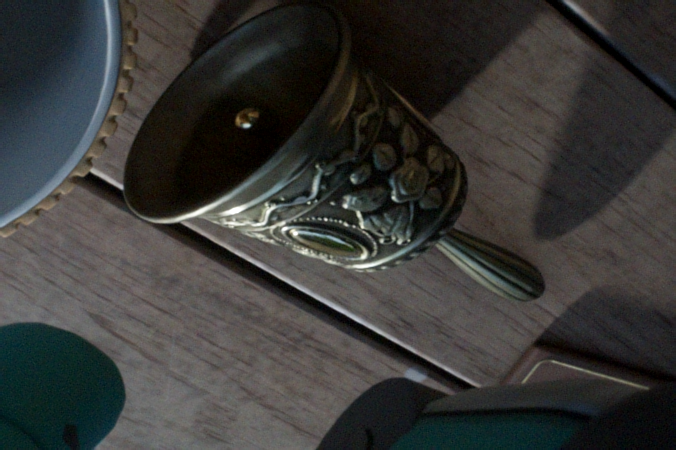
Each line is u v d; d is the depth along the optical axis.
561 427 0.058
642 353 0.345
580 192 0.306
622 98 0.293
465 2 0.269
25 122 0.205
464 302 0.318
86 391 0.125
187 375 0.312
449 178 0.246
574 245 0.316
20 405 0.115
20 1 0.242
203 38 0.260
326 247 0.237
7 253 0.280
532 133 0.293
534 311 0.326
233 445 0.330
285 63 0.254
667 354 0.347
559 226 0.311
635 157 0.304
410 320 0.318
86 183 0.275
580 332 0.334
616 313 0.333
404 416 0.078
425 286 0.312
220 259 0.295
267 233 0.235
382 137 0.224
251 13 0.260
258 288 0.301
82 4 0.226
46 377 0.121
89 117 0.158
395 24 0.269
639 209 0.314
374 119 0.221
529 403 0.062
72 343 0.130
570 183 0.304
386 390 0.086
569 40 0.280
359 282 0.307
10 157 0.188
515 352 0.333
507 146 0.293
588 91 0.290
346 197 0.223
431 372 0.332
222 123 0.264
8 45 0.247
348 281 0.306
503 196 0.302
